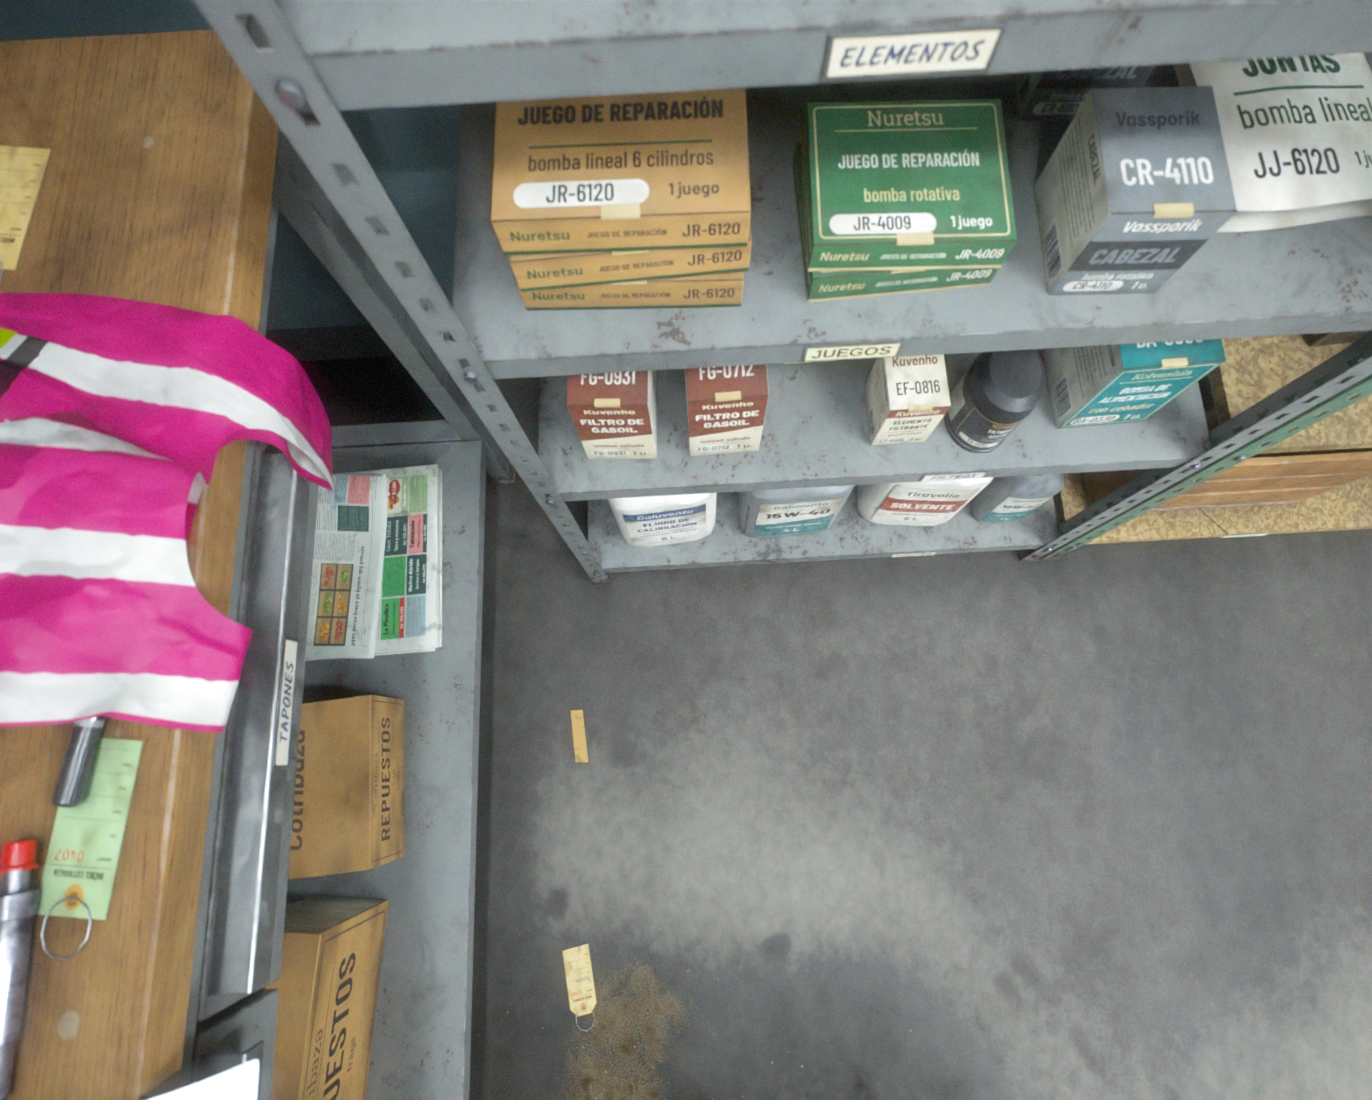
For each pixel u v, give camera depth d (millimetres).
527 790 1305
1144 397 839
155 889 448
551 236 509
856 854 1275
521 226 499
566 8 331
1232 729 1313
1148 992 1222
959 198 543
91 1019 433
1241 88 602
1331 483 1197
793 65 345
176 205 555
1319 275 597
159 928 447
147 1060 433
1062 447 906
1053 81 595
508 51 331
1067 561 1384
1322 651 1342
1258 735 1310
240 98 576
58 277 543
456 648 1162
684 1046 1213
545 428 920
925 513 1222
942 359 827
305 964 880
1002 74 644
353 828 989
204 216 553
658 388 930
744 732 1323
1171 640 1349
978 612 1365
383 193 404
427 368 1004
